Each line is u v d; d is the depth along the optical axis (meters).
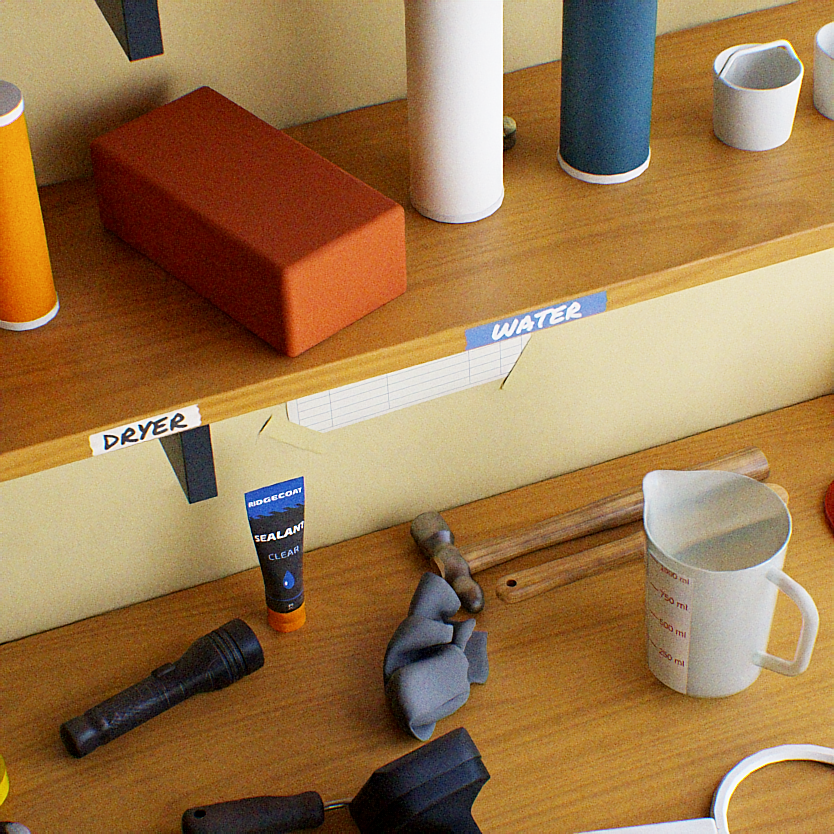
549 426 1.826
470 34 1.337
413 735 1.628
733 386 1.885
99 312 1.371
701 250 1.404
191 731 1.659
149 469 1.681
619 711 1.663
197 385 1.316
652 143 1.496
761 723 1.651
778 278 1.821
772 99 1.456
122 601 1.761
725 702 1.667
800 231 1.417
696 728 1.649
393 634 1.688
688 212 1.435
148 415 1.298
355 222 1.319
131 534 1.718
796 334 1.874
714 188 1.455
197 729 1.660
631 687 1.681
